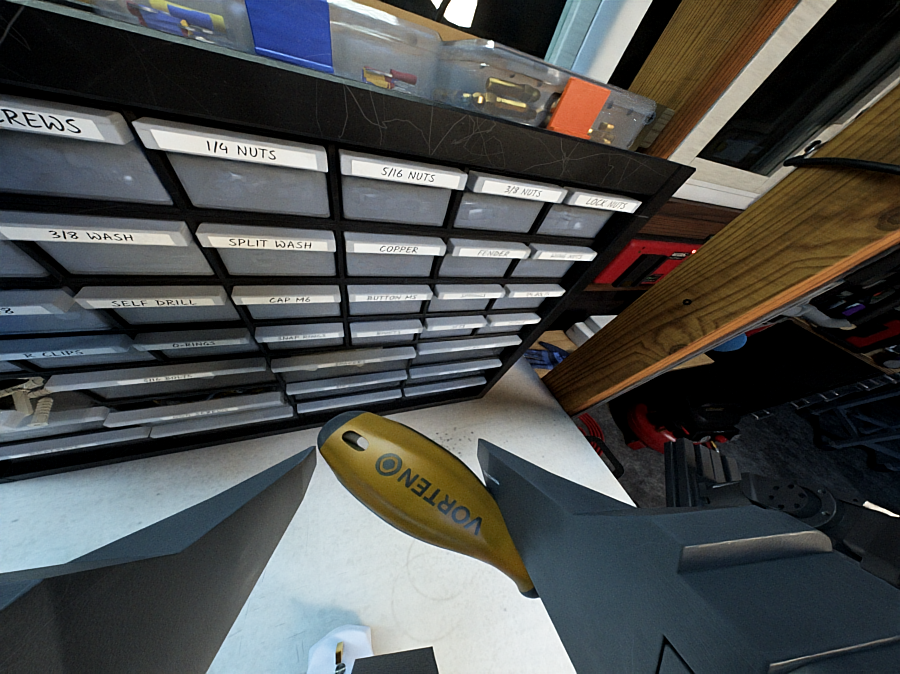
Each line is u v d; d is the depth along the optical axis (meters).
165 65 0.078
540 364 0.733
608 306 1.018
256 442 0.337
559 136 0.125
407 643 0.242
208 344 0.181
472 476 0.097
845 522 0.239
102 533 0.254
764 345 1.288
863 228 0.191
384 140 0.108
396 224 0.154
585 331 0.818
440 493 0.087
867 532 0.223
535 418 0.449
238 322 0.184
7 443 0.231
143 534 0.054
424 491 0.086
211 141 0.096
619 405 1.638
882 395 1.609
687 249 0.572
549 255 0.197
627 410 1.474
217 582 0.058
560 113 0.139
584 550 0.058
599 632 0.055
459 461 0.101
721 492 0.339
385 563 0.278
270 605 0.242
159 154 0.104
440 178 0.129
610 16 0.332
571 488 0.074
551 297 0.263
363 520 0.301
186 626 0.051
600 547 0.055
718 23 0.243
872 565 0.208
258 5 0.104
